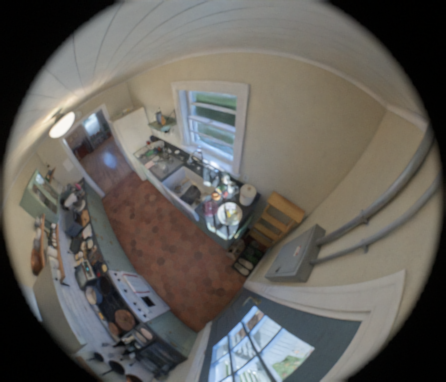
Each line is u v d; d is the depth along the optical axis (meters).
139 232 2.207
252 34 0.220
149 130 2.262
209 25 0.154
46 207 0.547
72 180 1.647
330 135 0.598
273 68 0.520
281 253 0.967
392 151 0.177
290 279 0.590
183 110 1.404
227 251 1.962
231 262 1.971
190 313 1.449
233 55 0.571
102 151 4.131
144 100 1.711
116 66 0.321
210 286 1.737
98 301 0.657
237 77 0.718
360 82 0.198
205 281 1.783
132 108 1.896
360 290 0.143
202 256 2.025
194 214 1.541
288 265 0.659
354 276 0.215
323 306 0.241
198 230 2.290
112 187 2.868
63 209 1.183
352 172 0.578
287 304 0.469
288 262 0.692
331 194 0.833
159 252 2.019
